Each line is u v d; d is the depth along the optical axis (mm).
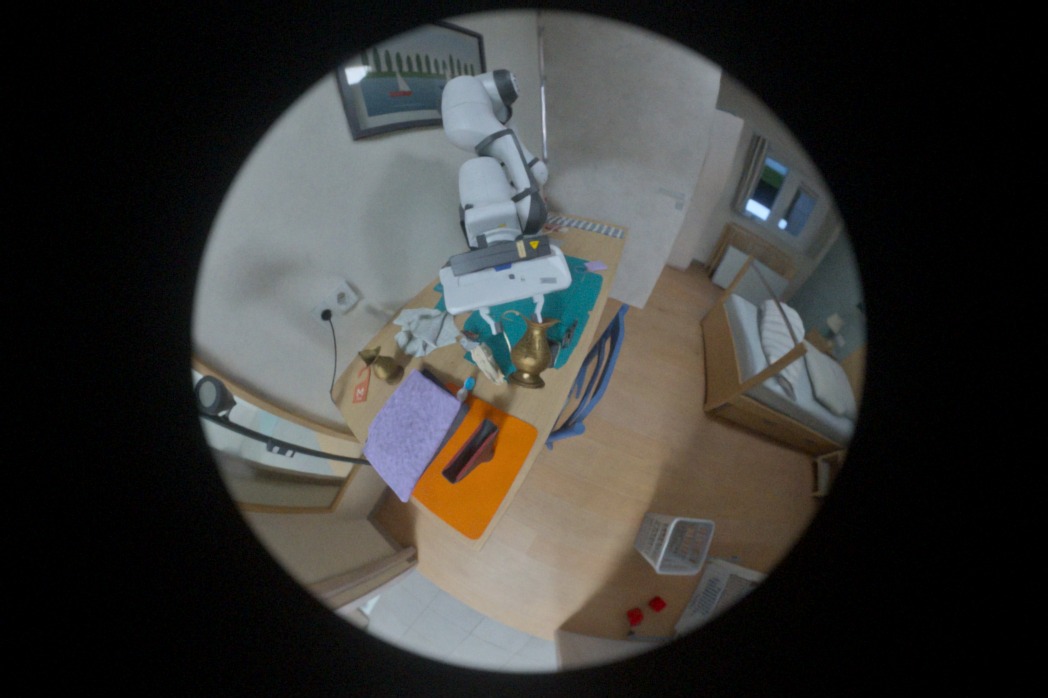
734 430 866
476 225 209
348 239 364
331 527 380
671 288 1792
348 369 486
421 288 695
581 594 449
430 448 327
